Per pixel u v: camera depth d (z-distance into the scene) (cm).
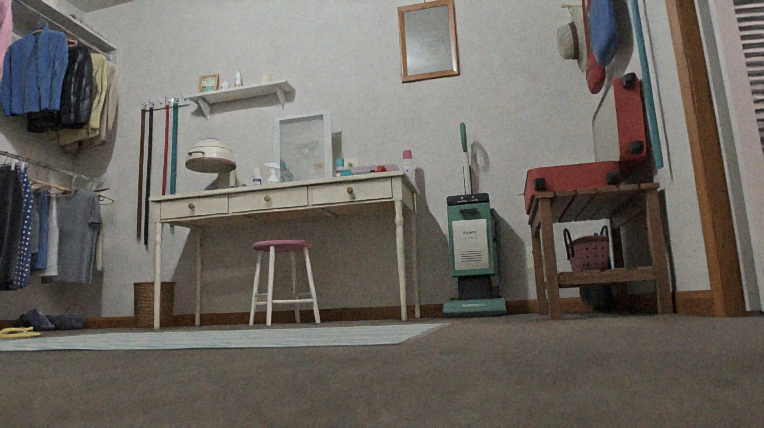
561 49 287.0
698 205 151.5
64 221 335.4
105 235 363.5
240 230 338.3
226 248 338.7
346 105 334.1
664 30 166.2
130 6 391.6
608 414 32.3
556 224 291.4
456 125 314.5
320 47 345.5
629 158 194.2
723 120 140.3
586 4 277.2
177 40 375.2
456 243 278.3
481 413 34.8
